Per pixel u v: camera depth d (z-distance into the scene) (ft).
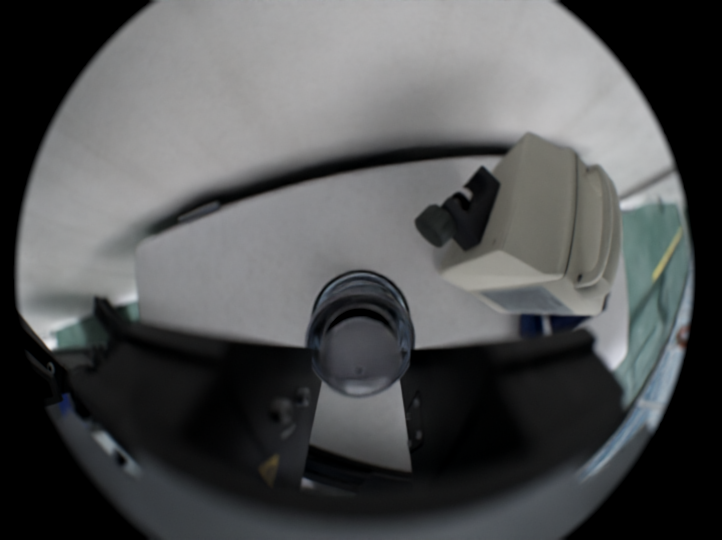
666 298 2.504
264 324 0.976
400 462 0.890
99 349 0.925
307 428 0.248
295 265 0.998
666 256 2.674
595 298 0.359
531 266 0.429
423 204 1.011
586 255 0.370
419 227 0.659
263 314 0.981
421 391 0.218
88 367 0.461
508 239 0.454
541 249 0.428
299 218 1.019
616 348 0.877
